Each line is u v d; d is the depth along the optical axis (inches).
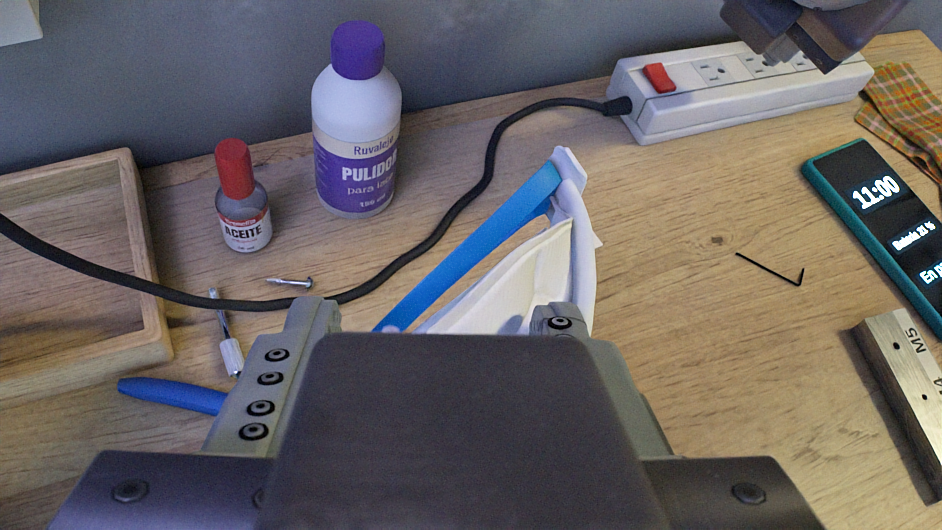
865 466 14.83
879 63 23.68
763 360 15.98
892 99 22.26
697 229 17.84
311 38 15.23
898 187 19.40
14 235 9.43
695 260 17.28
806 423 15.22
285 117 16.95
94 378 12.99
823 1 11.12
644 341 15.77
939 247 18.34
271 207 16.19
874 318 16.37
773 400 15.43
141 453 3.42
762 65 19.91
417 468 2.12
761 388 15.55
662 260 17.11
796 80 19.81
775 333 16.45
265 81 15.73
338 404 2.44
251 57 14.98
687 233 17.72
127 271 14.42
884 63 23.04
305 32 15.02
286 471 2.08
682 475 3.50
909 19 24.88
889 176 19.59
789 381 15.77
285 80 15.95
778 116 20.92
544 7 17.28
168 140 15.96
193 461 3.39
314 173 16.92
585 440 2.31
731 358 15.87
